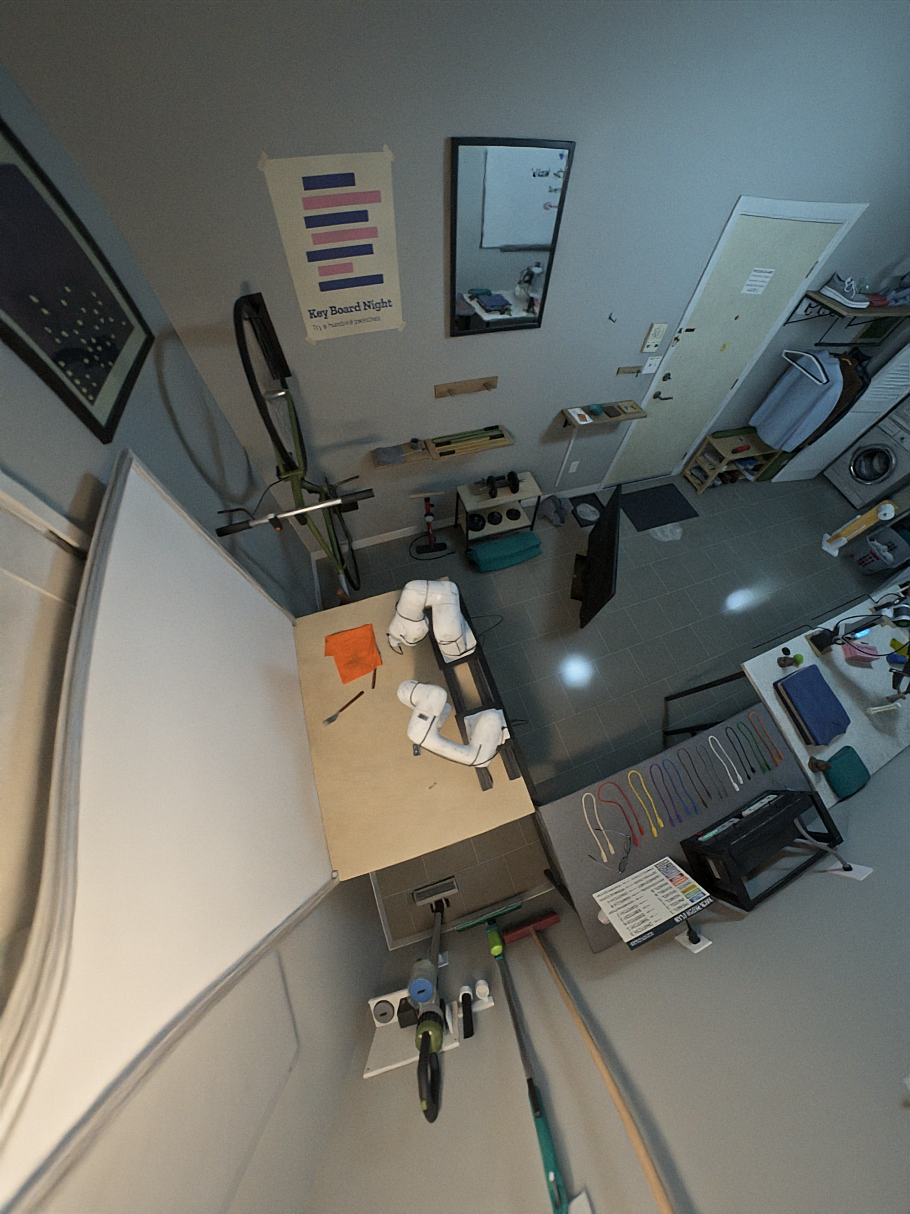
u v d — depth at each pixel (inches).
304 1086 24.19
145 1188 13.52
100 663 18.09
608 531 89.35
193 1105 15.51
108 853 14.46
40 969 10.16
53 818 12.41
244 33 26.02
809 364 81.90
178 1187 14.47
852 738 53.08
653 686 89.16
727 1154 17.23
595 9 30.30
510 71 31.63
